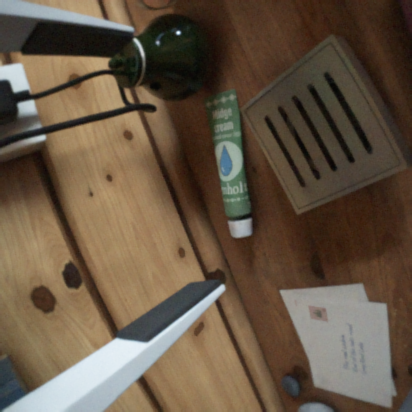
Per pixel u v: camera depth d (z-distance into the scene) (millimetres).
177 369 368
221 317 442
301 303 350
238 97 311
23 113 266
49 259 296
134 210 364
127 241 353
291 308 364
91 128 343
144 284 359
